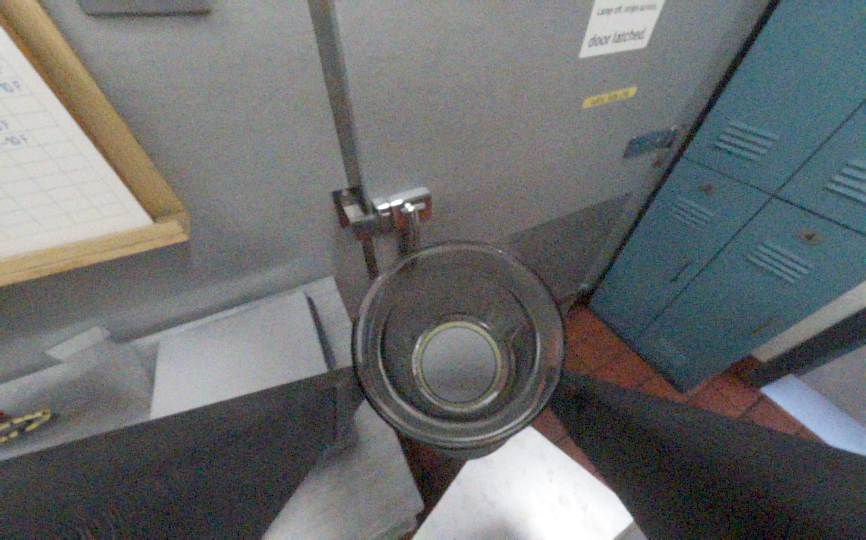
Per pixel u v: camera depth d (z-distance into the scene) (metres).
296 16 0.400
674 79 0.777
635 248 1.376
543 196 0.844
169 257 0.525
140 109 0.389
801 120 0.824
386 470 0.441
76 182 0.369
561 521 0.473
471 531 0.463
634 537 0.222
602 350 1.596
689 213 1.137
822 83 0.773
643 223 1.305
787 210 0.905
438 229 0.732
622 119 0.784
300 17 0.402
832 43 0.740
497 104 0.580
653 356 1.481
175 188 0.463
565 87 0.630
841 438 1.315
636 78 0.710
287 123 0.476
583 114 0.706
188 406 0.423
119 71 0.360
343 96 0.486
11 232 0.366
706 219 1.093
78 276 0.480
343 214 0.620
